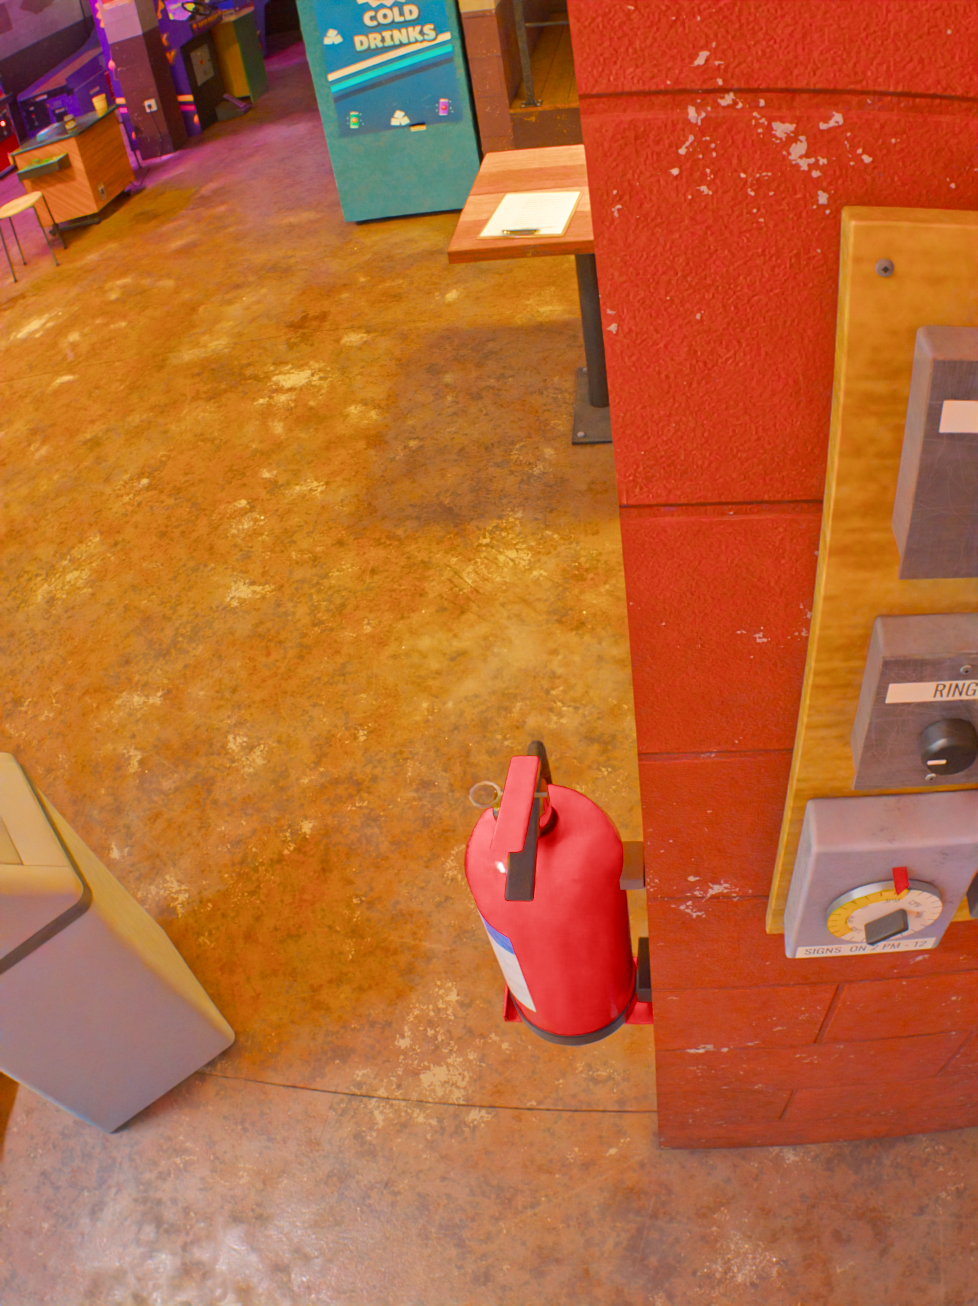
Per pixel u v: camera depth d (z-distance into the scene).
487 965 1.769
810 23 0.292
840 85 0.308
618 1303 1.266
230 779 2.157
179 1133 1.540
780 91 0.313
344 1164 1.492
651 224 0.359
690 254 0.367
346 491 2.891
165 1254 1.354
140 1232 1.384
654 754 0.607
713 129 0.328
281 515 2.849
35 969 1.225
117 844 2.047
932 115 0.311
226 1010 1.734
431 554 2.636
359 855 1.979
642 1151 1.468
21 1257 1.321
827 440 0.427
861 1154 1.400
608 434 2.920
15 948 1.179
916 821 0.574
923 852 0.568
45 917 1.200
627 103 0.323
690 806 0.648
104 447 3.305
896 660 0.451
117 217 5.407
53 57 8.872
